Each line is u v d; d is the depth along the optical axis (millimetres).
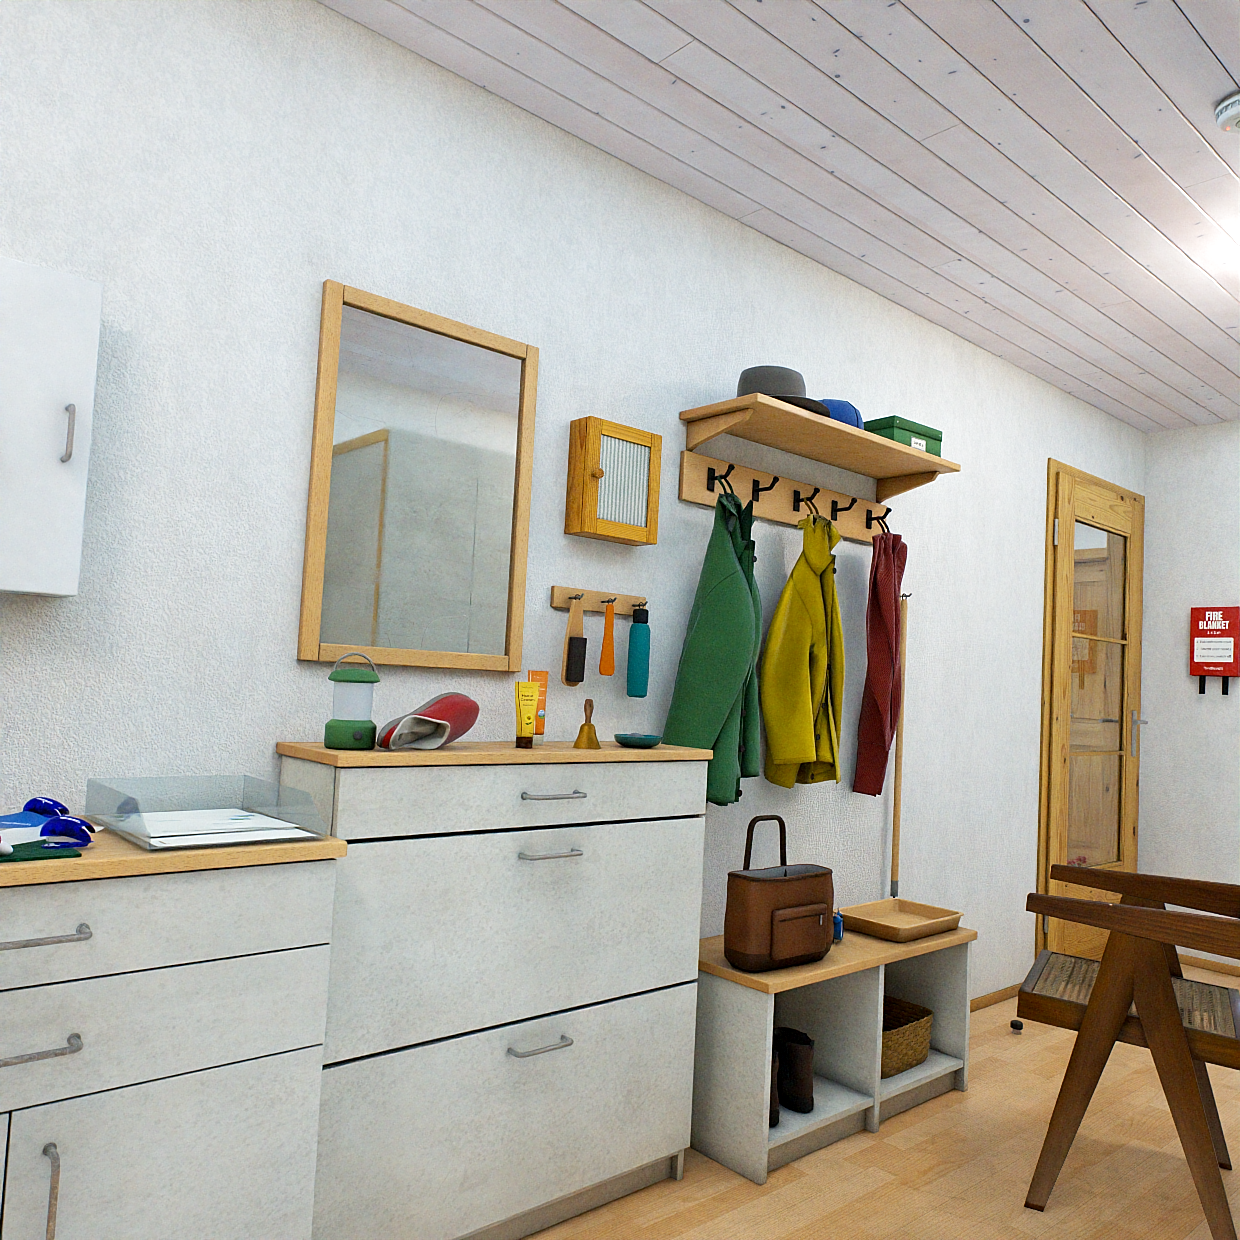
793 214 2664
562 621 2298
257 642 1822
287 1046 1448
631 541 2371
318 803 1704
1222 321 3243
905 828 3241
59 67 1615
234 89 1804
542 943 1932
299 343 1882
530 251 2247
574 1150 1980
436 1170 1770
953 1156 2386
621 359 2429
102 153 1656
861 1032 2537
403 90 2035
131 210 1686
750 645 2447
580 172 2348
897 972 2964
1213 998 2311
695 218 2608
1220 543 4333
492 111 2182
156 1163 1326
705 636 2457
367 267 1977
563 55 2037
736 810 2693
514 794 1891
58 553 1515
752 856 2735
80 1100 1266
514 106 2221
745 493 2700
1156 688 4484
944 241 2776
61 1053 1215
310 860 1482
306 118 1895
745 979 2261
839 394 3024
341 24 1945
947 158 2349
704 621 2464
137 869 1303
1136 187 2437
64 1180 1253
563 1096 1963
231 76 1801
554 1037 1949
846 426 2594
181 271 1739
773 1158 2270
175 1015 1344
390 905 1714
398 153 2026
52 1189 1208
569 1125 1972
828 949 2424
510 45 2012
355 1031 1669
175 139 1735
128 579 1677
